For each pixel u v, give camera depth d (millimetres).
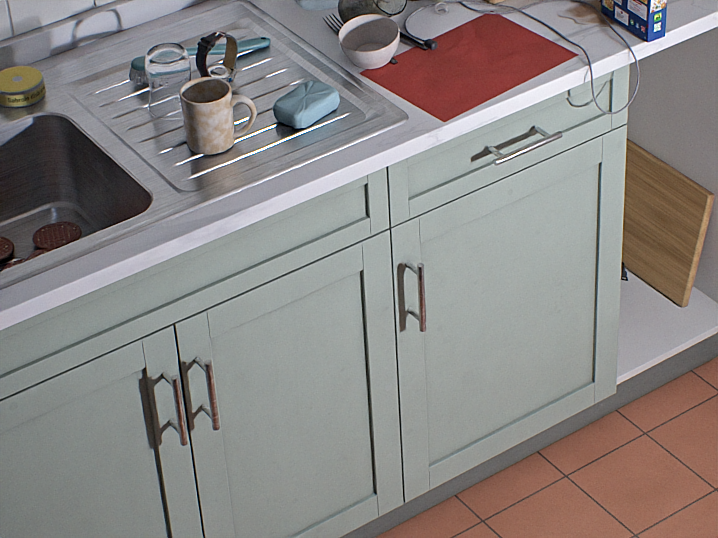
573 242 3292
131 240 2699
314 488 3204
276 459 3112
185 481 2998
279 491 3155
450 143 2980
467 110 2940
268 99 3003
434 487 3385
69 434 2814
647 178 3749
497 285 3228
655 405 3724
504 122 3030
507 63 3051
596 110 3159
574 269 3330
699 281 3780
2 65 3091
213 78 2875
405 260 3050
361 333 3085
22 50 3100
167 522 3032
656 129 3708
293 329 2987
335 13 3213
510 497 3532
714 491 3519
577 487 3545
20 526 2846
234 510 3112
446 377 3267
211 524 3083
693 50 3516
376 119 2927
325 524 3255
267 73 3069
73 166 3022
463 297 3191
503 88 2988
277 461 3116
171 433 2928
